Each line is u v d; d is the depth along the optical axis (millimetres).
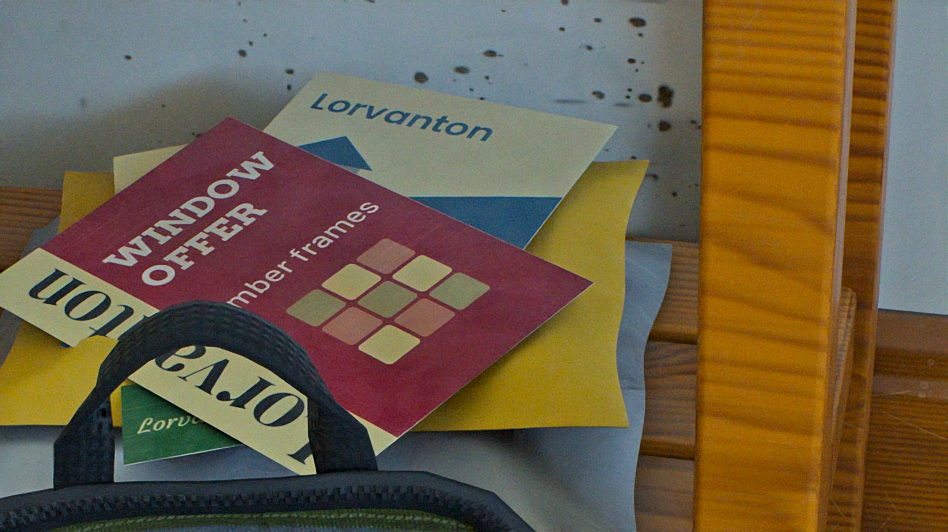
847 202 1029
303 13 1121
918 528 1188
